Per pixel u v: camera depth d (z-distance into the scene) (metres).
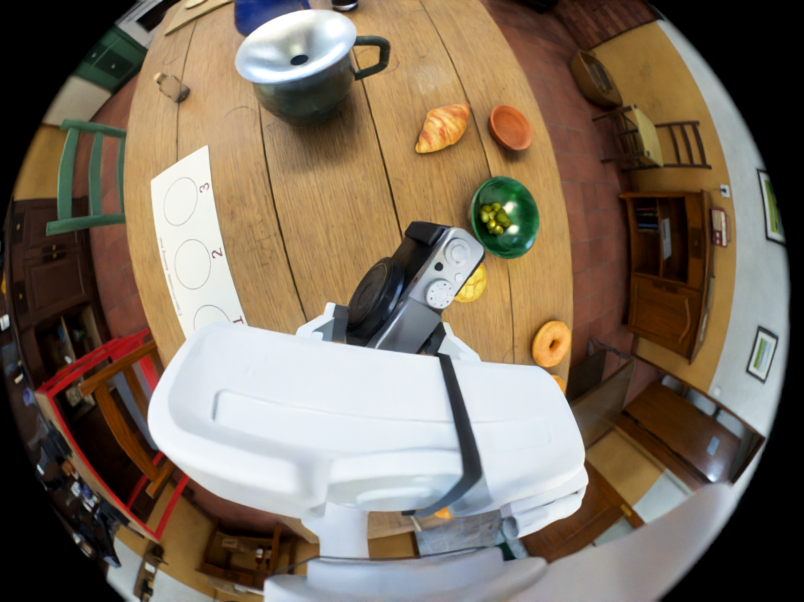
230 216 0.320
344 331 0.148
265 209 0.328
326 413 0.081
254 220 0.329
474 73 0.305
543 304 0.439
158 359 0.510
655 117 0.642
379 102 0.308
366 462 0.059
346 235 0.357
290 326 0.379
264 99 0.202
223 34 0.190
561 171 1.130
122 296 0.910
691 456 0.723
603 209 1.235
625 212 1.273
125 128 0.599
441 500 0.062
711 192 0.444
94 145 0.180
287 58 0.177
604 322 1.469
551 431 0.089
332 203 0.342
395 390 0.095
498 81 0.313
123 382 0.800
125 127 0.596
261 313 0.366
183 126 0.252
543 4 0.557
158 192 0.275
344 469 0.059
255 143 0.296
